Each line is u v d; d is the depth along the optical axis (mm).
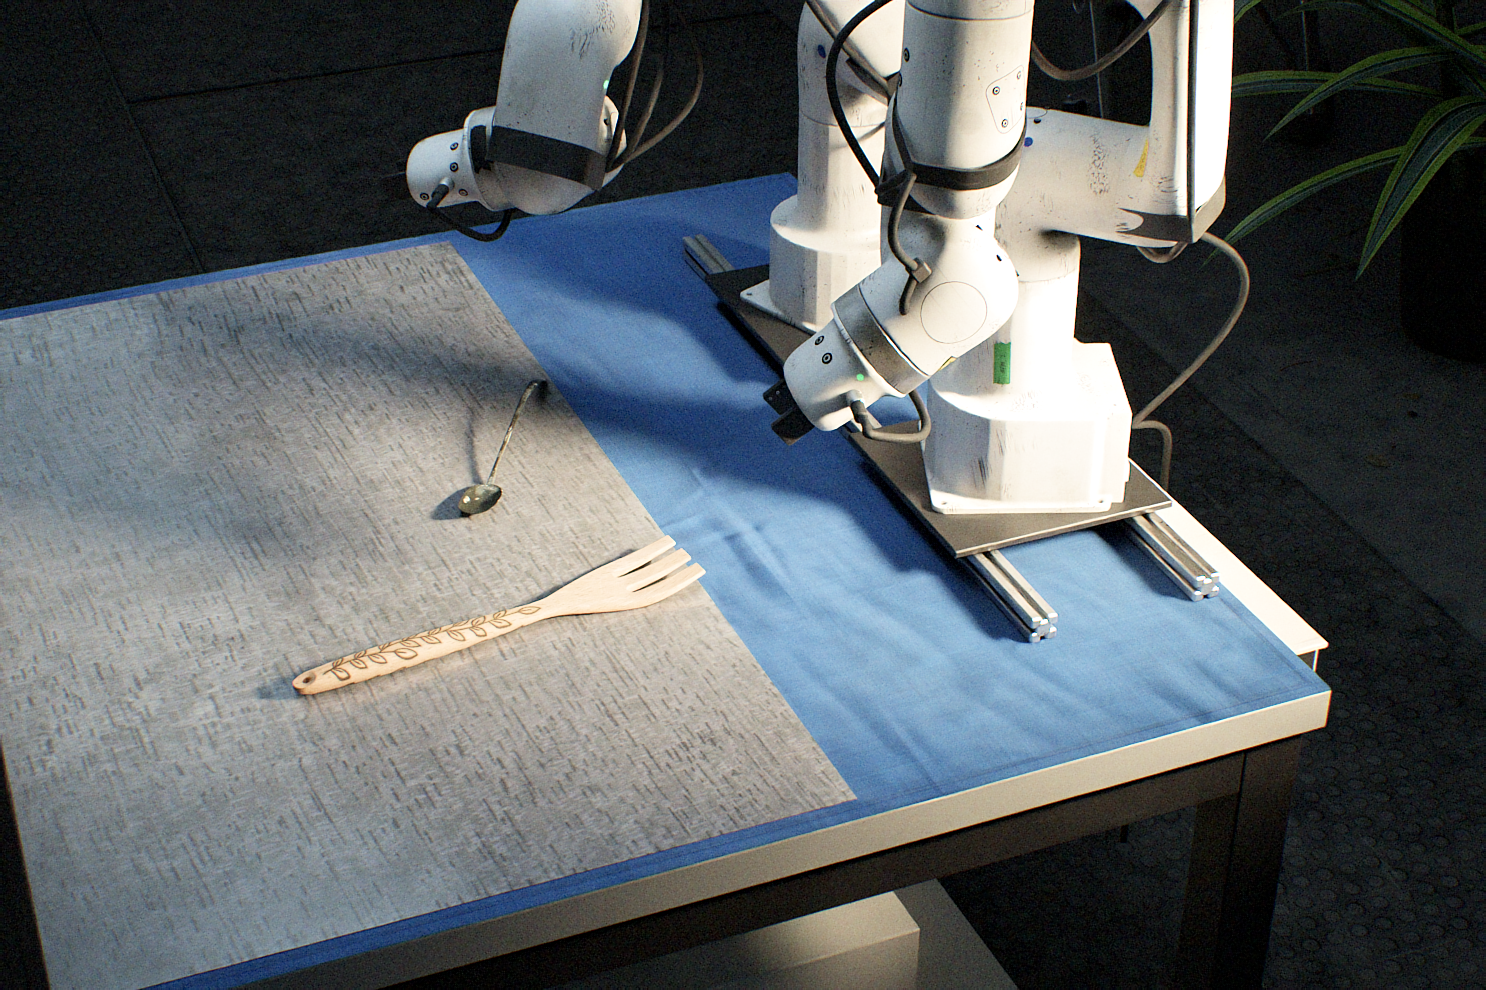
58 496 1833
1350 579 3025
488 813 1520
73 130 4194
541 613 1691
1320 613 2962
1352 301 3671
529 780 1548
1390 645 2906
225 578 1741
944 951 2118
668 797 1534
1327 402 3410
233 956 1409
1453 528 3135
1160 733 1593
